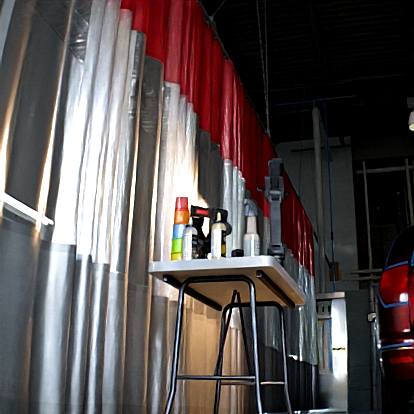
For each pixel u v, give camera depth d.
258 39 9.795
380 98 11.489
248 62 10.465
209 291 2.870
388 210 17.965
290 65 10.538
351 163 12.897
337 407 8.447
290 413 2.903
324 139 11.575
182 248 2.574
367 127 12.701
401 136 12.880
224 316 3.155
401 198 16.922
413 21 8.335
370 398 11.171
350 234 12.391
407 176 12.325
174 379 2.433
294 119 12.541
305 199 12.940
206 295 2.973
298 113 12.240
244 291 2.856
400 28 9.297
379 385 11.204
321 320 9.094
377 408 11.065
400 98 11.507
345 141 13.107
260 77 10.964
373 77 10.006
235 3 8.882
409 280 4.495
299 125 12.801
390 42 9.635
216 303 3.172
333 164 13.013
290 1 8.792
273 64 10.486
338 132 11.984
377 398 11.130
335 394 8.520
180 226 2.672
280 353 6.212
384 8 8.816
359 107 11.888
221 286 2.748
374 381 11.168
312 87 11.180
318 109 10.476
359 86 11.072
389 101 11.578
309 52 10.050
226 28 9.516
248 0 8.804
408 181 12.281
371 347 11.430
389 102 11.609
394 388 4.758
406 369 4.293
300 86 10.228
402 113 12.055
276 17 9.154
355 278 11.961
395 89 11.128
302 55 10.194
